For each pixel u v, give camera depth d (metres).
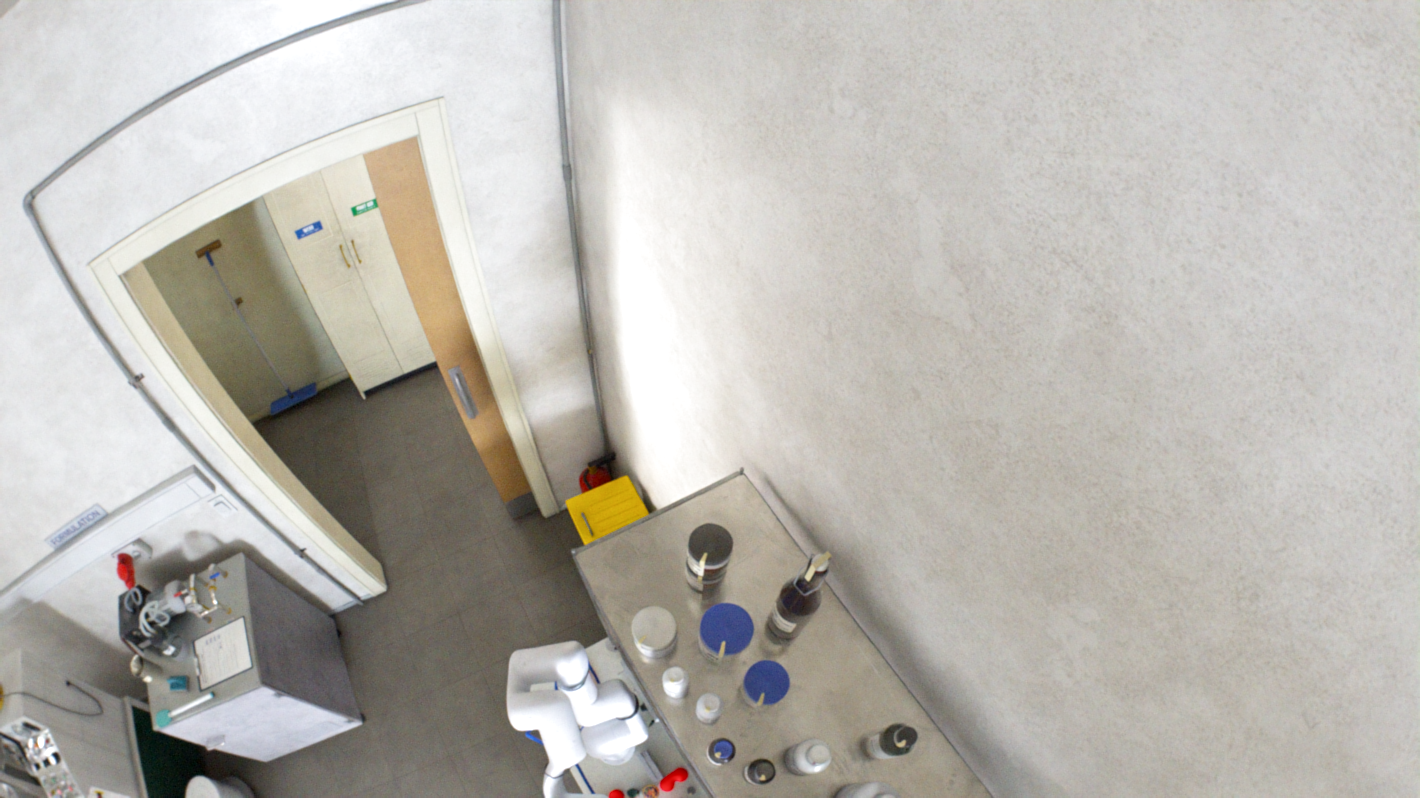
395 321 2.928
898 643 0.986
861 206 0.642
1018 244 0.478
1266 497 0.328
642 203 1.205
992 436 0.608
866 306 0.714
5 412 0.564
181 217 0.836
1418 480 0.190
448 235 1.439
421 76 1.064
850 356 0.788
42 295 0.576
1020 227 0.468
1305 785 0.288
